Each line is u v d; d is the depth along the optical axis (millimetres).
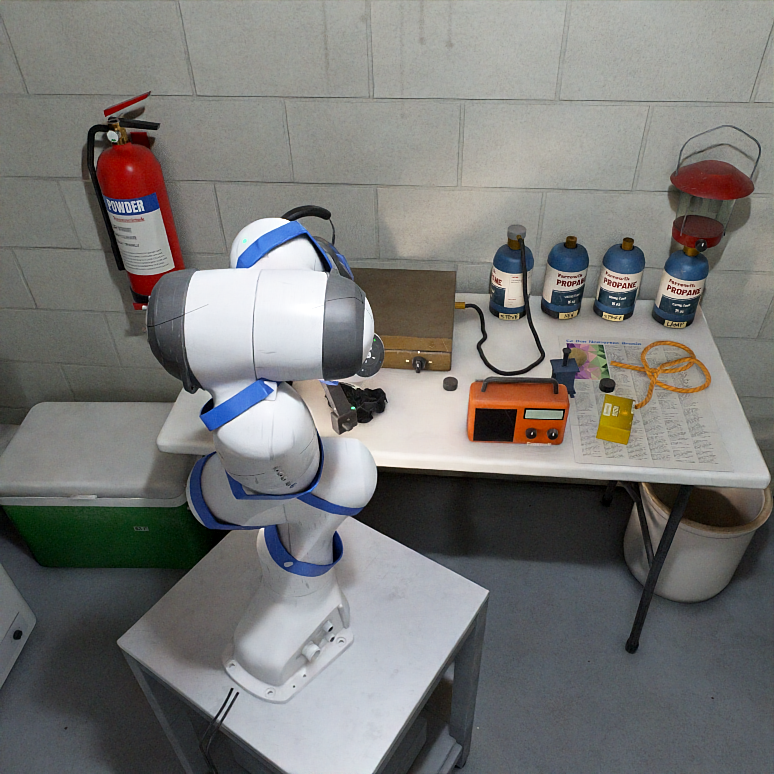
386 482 2313
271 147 1649
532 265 1646
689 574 1849
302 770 984
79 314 2040
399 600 1188
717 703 1733
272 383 672
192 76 1561
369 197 1707
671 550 1827
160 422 2002
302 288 649
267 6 1452
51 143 1700
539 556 2077
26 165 1746
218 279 649
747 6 1363
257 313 634
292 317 637
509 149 1594
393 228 1754
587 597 1968
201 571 1241
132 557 2037
